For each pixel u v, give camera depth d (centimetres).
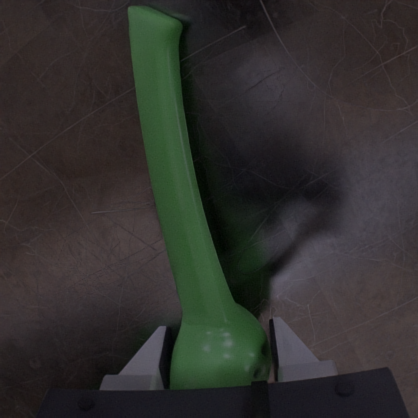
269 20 16.1
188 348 17.6
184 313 18.4
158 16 15.1
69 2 16.6
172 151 16.6
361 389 13.0
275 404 13.1
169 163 16.7
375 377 13.4
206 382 17.2
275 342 17.8
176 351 17.7
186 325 18.2
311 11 15.6
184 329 18.2
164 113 16.2
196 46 16.9
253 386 13.9
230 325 18.3
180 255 17.7
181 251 17.7
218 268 18.4
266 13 15.9
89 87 18.3
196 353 17.5
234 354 17.7
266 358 18.8
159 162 16.8
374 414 11.9
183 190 17.1
